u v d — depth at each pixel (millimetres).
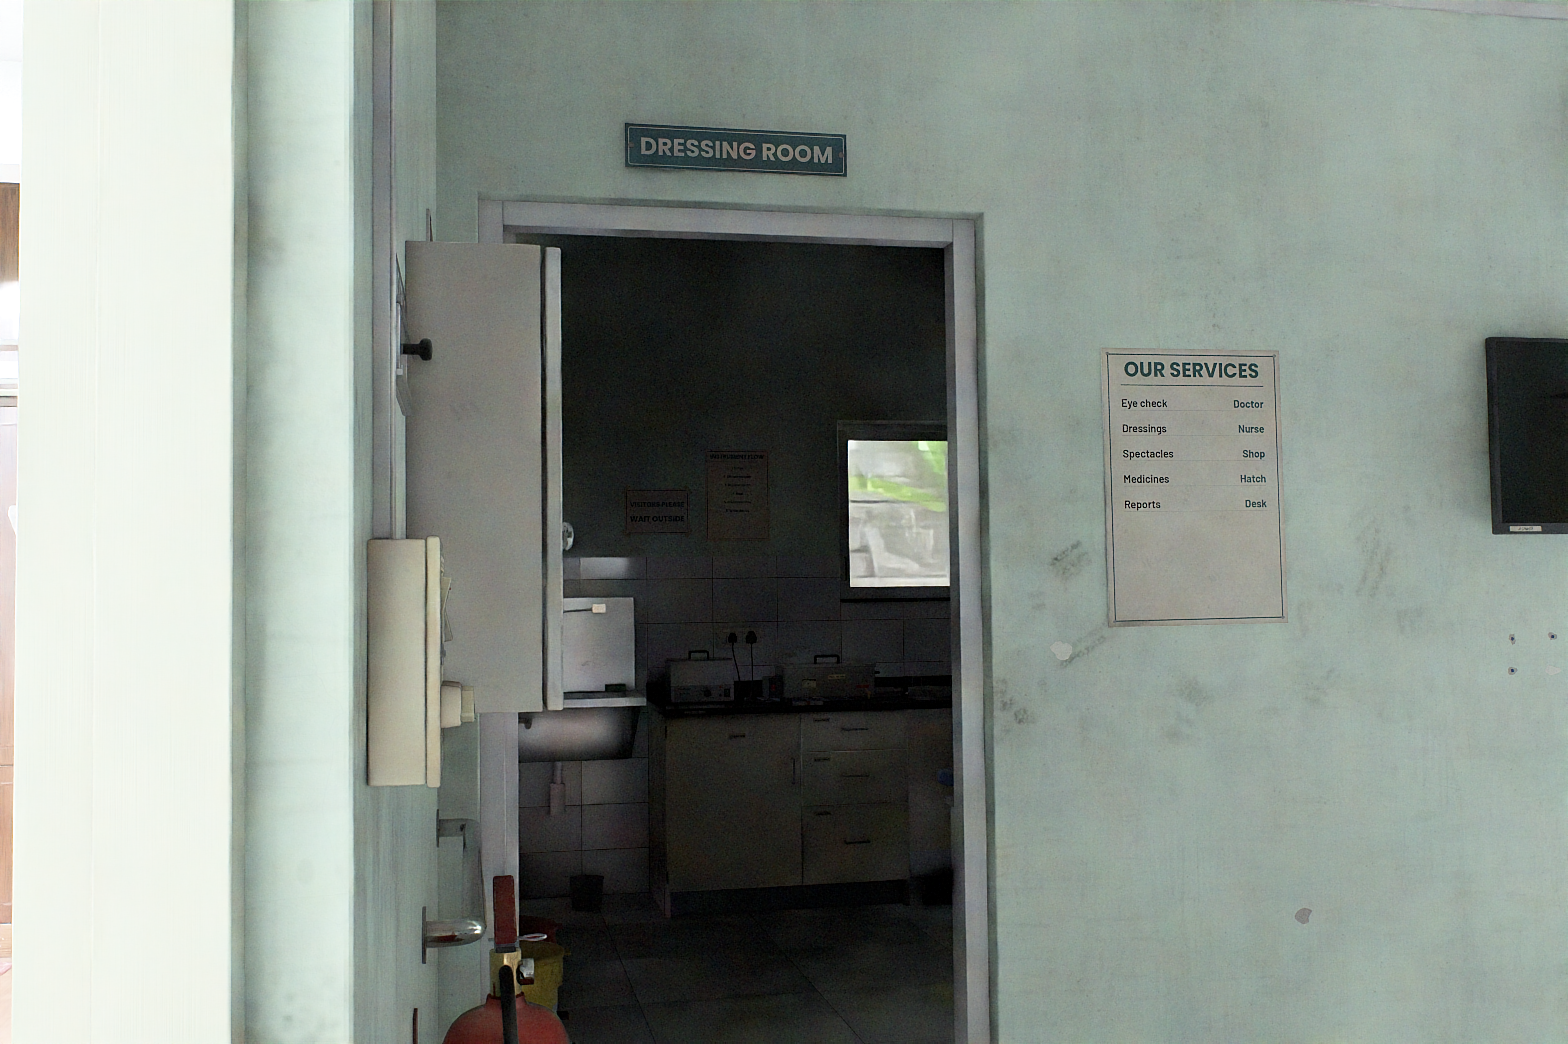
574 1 3001
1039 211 3187
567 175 2981
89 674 715
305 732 771
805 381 6930
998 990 3088
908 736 6910
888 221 3171
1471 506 3369
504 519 1456
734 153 3040
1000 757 3110
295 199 782
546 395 1472
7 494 5664
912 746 6911
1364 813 3278
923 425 7166
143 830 706
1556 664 3395
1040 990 3104
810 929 5893
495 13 2967
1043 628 3144
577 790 6624
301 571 774
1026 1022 3095
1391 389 3341
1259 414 3264
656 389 6784
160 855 707
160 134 722
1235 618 3229
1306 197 3320
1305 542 3279
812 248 6967
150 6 724
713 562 6799
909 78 3140
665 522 6762
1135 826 3165
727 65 3060
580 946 5658
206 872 711
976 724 3158
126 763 706
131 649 709
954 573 3198
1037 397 3165
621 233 3089
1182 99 3269
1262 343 3281
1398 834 3292
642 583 6727
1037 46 3204
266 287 777
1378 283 3347
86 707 714
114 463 711
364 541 864
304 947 766
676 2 3044
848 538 7070
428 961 2193
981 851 3147
